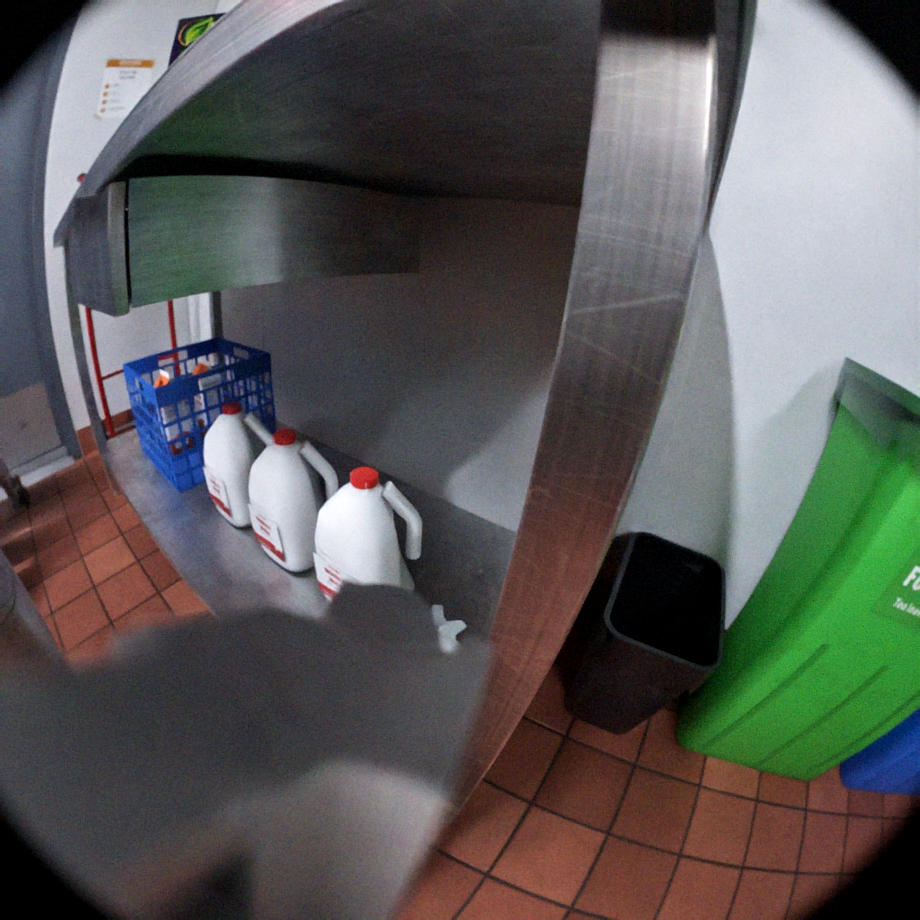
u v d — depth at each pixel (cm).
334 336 101.4
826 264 39.4
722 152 14.8
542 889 35.6
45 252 77.5
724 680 52.4
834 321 42.0
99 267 29.7
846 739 35.1
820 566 36.6
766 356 51.3
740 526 63.4
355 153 34.4
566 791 52.4
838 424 41.2
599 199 9.2
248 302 117.8
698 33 5.1
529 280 69.2
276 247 44.5
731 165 41.7
